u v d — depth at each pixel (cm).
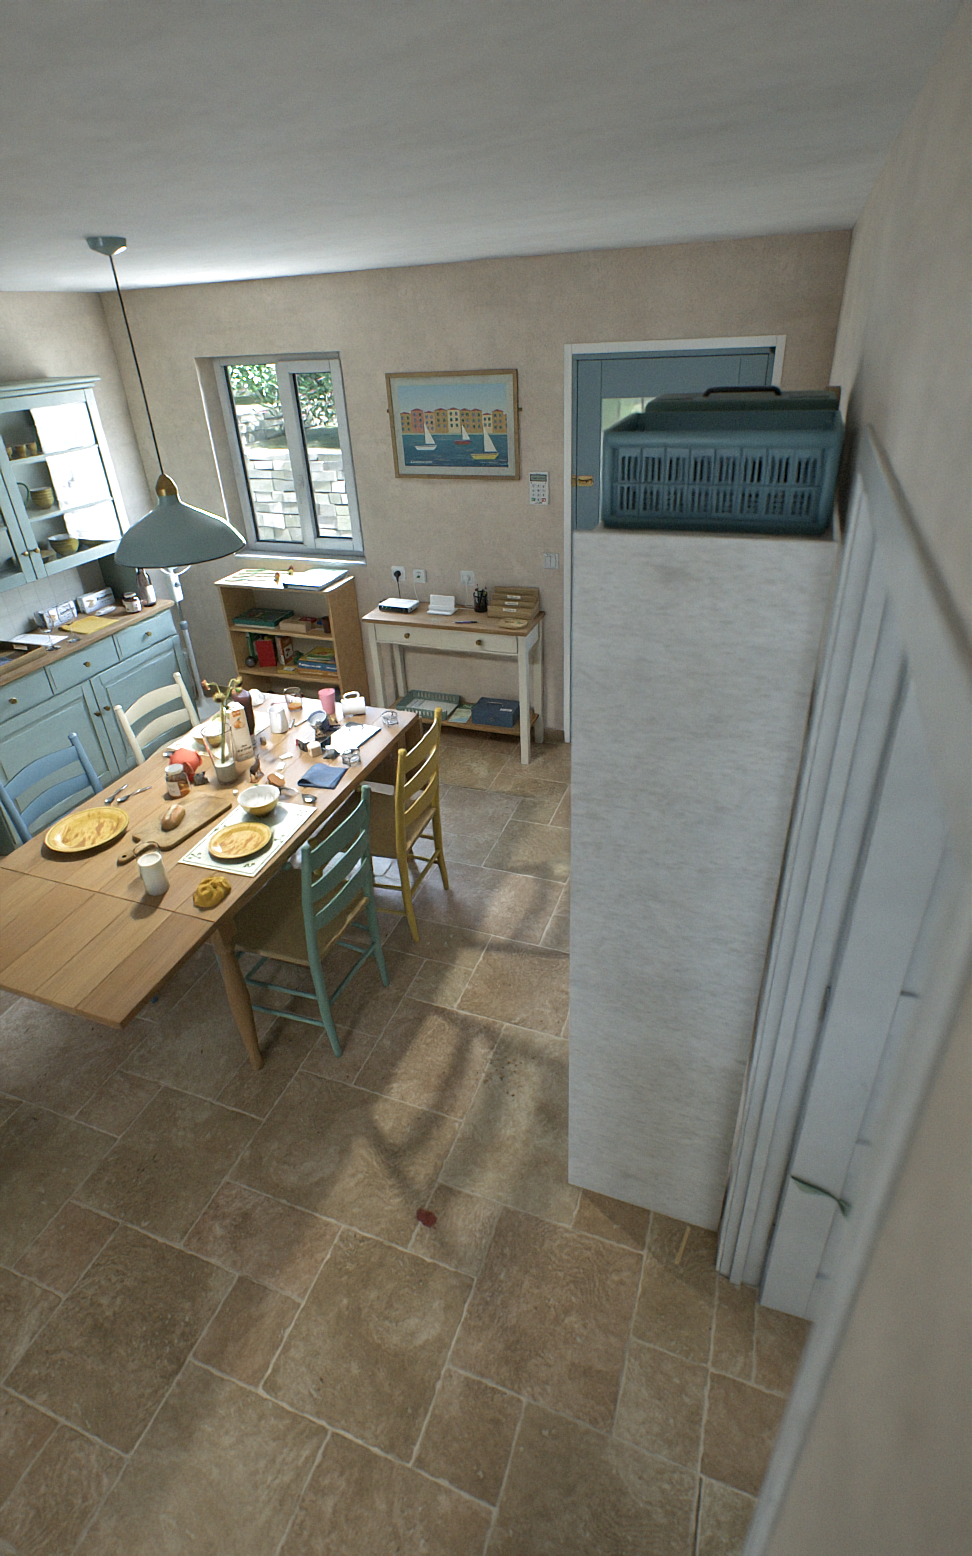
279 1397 185.2
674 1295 200.3
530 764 442.0
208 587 505.9
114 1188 232.9
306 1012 289.4
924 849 123.5
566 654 434.8
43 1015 294.3
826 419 147.6
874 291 137.3
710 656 136.5
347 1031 280.6
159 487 239.7
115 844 259.7
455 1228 217.8
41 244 214.9
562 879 350.4
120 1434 180.4
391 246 272.8
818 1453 47.3
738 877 156.2
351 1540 162.8
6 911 232.0
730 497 157.1
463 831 387.2
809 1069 160.3
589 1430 176.9
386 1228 218.7
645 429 159.9
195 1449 177.3
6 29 68.1
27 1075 270.5
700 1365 186.8
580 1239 213.5
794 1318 194.4
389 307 381.2
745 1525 161.8
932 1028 33.4
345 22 70.7
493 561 425.3
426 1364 189.6
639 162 144.6
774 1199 182.3
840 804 128.2
